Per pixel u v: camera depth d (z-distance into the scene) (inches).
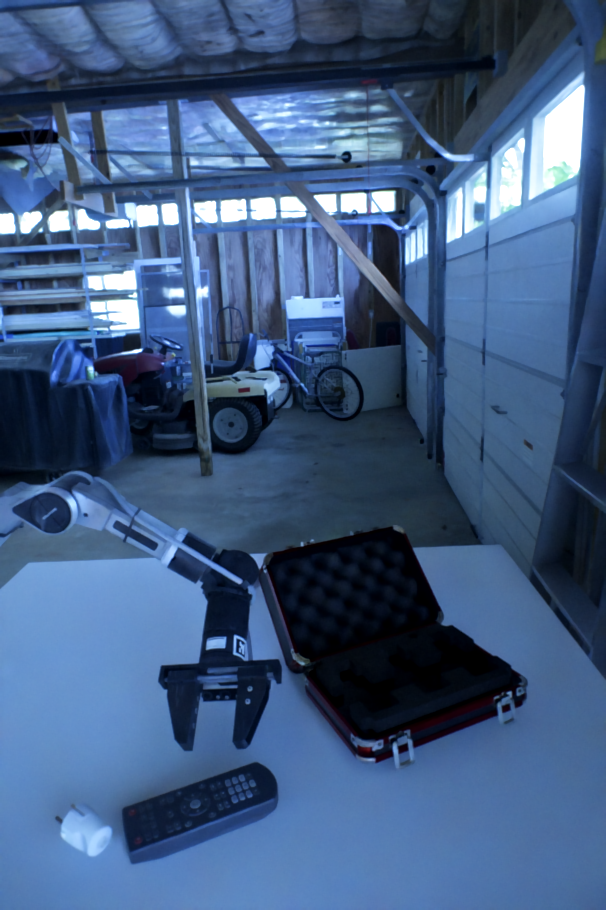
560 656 35.94
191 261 184.05
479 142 119.07
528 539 100.00
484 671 32.24
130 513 32.08
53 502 31.06
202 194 194.06
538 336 90.76
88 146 255.42
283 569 37.60
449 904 21.72
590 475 60.81
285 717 31.85
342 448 228.71
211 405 224.23
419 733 28.54
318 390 280.18
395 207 323.00
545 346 88.06
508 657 36.09
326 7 143.54
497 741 29.43
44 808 26.77
